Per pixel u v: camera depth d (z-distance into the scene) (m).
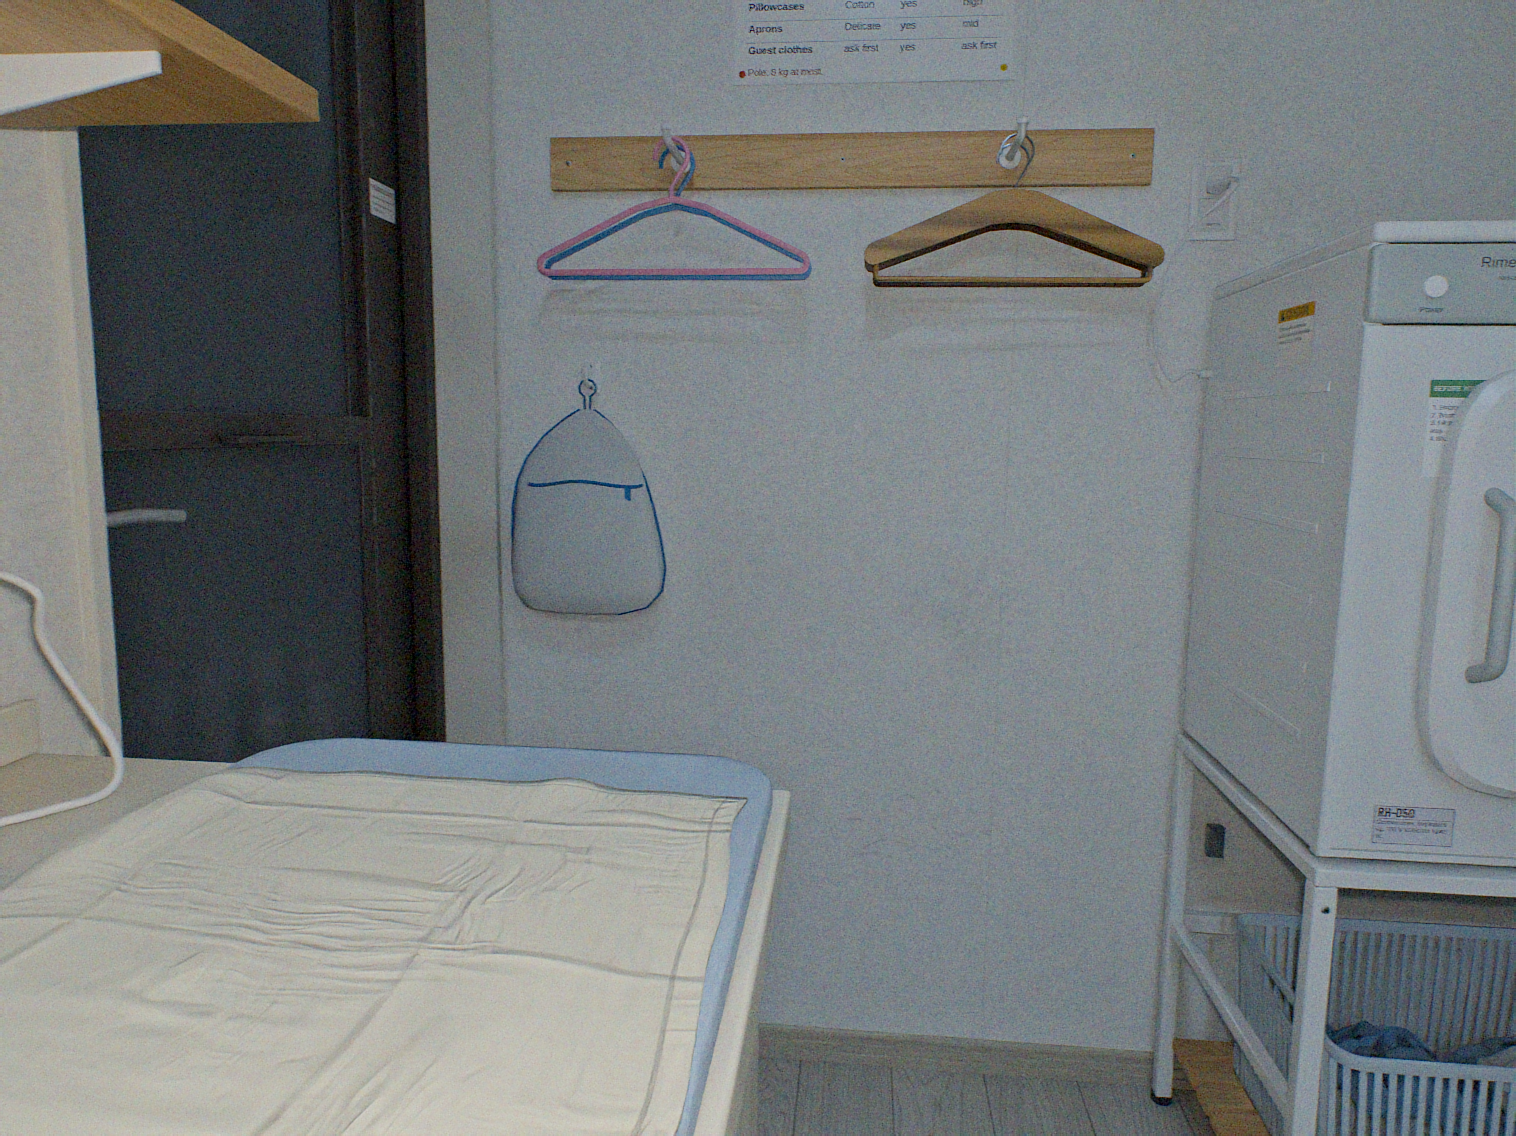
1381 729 1.058
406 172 1.505
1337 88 1.430
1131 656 1.564
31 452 0.711
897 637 1.598
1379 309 1.001
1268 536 1.236
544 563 1.559
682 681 1.644
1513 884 1.050
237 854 0.474
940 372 1.538
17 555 0.701
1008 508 1.554
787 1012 1.701
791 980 1.693
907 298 1.528
